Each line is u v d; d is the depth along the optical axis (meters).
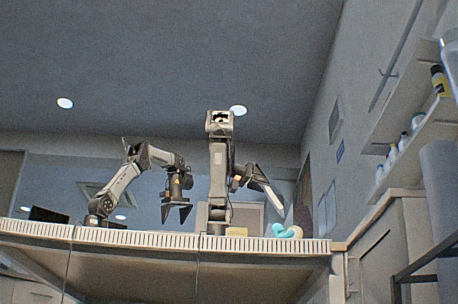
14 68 4.290
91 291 1.896
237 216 2.586
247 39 3.875
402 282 0.945
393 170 1.775
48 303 2.500
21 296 2.505
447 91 1.417
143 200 7.269
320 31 3.727
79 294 1.967
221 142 1.288
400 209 1.118
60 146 5.322
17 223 1.119
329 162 3.749
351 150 3.062
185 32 3.826
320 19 3.600
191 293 1.723
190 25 3.747
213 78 4.389
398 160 1.699
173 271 1.397
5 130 5.429
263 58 4.090
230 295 1.717
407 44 2.042
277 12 3.565
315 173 4.348
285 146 5.426
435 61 1.585
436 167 0.953
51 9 3.559
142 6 3.555
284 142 5.417
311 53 3.988
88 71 4.341
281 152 5.377
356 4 2.994
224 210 1.278
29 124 5.292
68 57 4.147
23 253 1.386
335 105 3.494
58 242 1.133
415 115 1.677
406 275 0.876
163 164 1.672
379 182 1.918
